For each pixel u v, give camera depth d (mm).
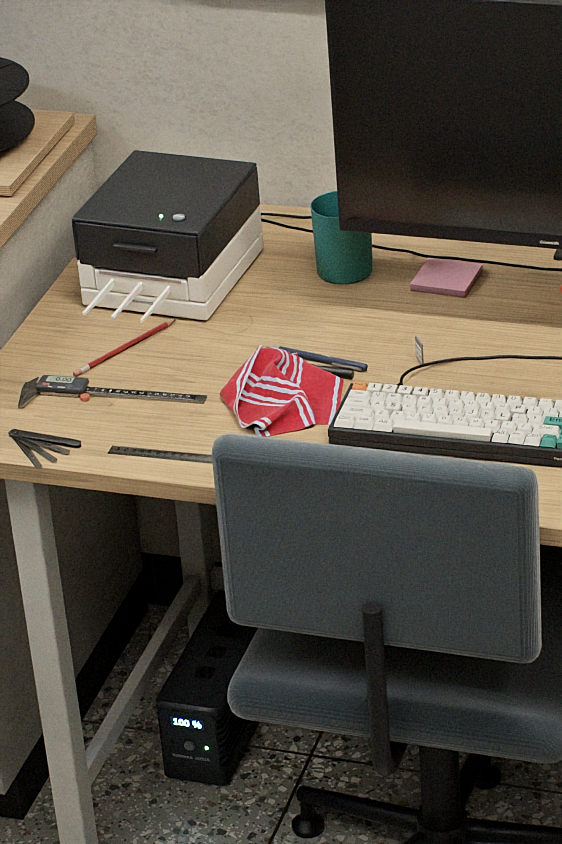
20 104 3476
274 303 3275
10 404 3103
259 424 2986
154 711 3757
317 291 3294
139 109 3515
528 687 3003
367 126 3054
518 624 2823
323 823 3501
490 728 2959
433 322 3203
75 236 3243
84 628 3720
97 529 3729
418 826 3322
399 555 2824
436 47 2970
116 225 3210
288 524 2849
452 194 3067
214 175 3305
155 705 3769
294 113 3442
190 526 3725
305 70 3401
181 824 3536
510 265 3313
